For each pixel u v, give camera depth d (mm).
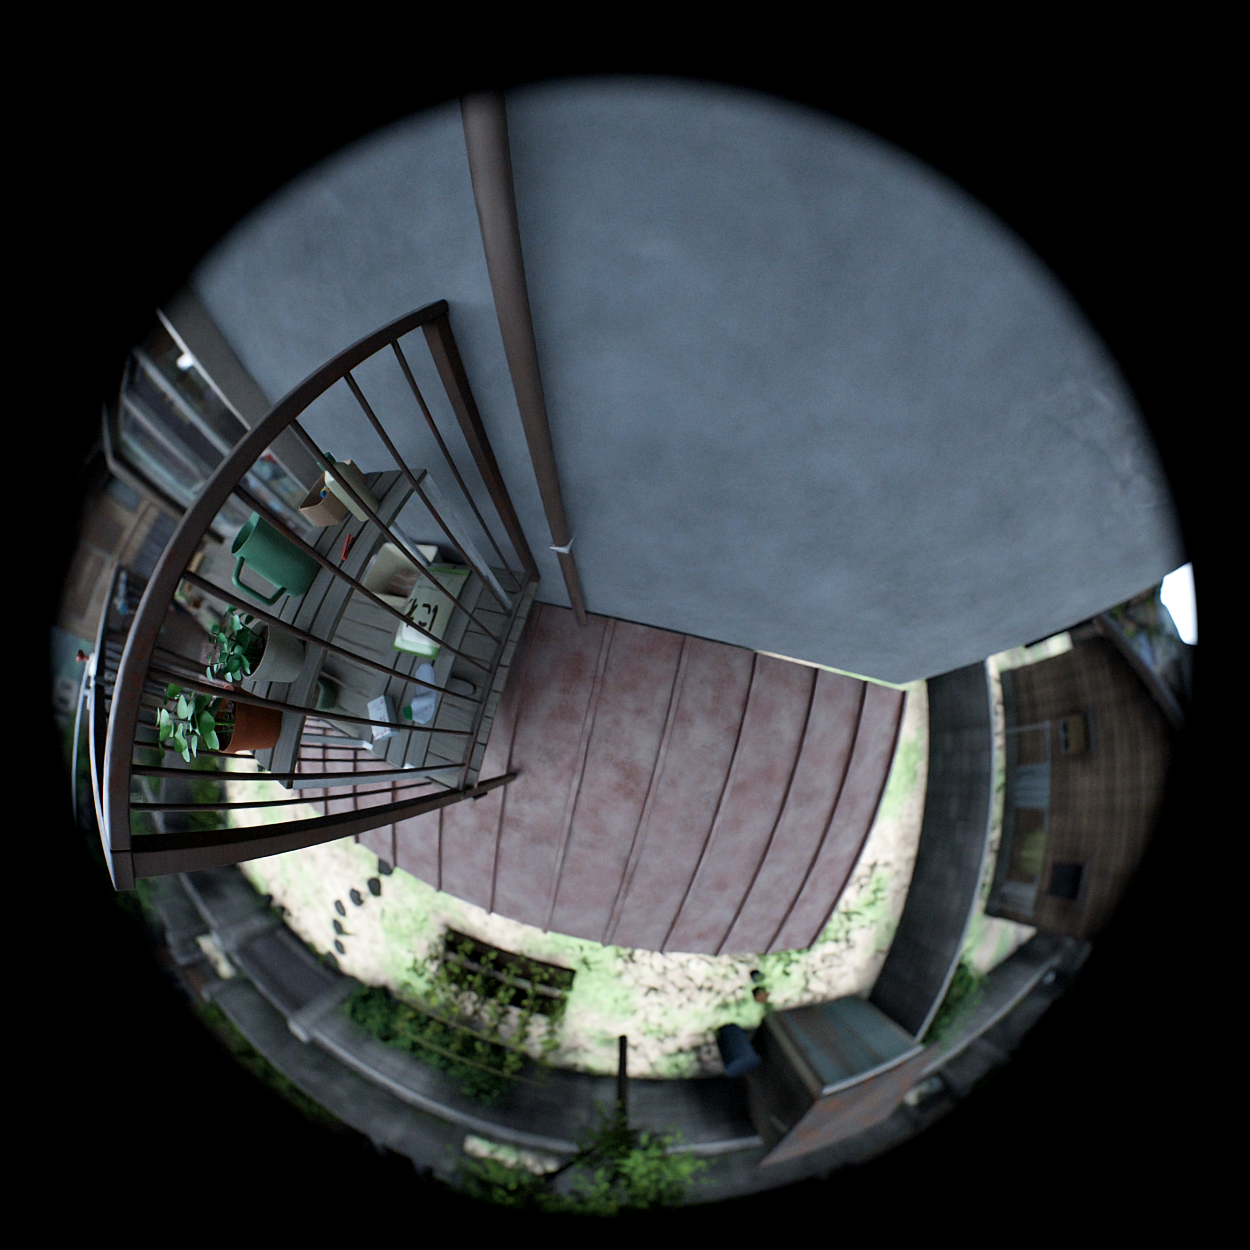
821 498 567
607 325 334
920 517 475
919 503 446
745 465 561
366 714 771
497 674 1137
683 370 395
